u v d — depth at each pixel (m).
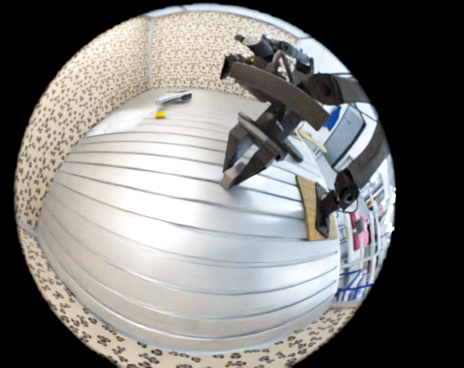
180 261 0.167
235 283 0.156
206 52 0.402
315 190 0.270
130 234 0.175
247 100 0.660
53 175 0.187
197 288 0.148
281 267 0.170
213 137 0.327
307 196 0.252
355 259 0.266
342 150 1.505
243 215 0.217
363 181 0.078
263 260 0.177
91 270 0.121
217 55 0.420
